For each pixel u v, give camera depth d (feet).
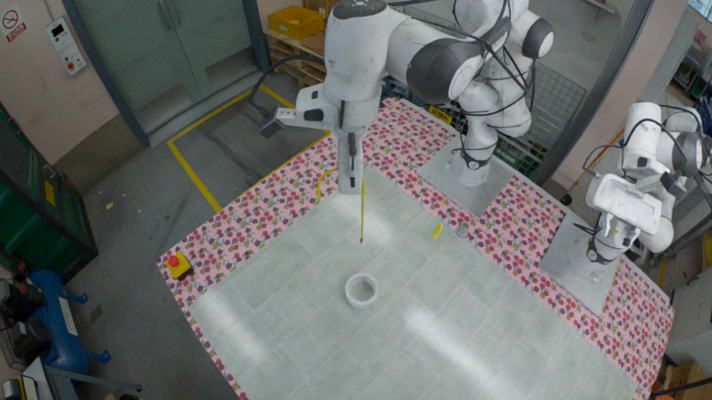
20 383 1.829
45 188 5.032
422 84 1.225
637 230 1.508
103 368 4.668
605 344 2.463
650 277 5.672
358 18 1.062
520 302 2.844
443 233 3.352
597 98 4.052
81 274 5.920
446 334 2.704
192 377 4.840
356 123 1.457
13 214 3.925
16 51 3.698
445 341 2.664
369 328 2.763
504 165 3.964
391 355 2.608
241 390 2.396
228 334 2.700
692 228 4.265
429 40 1.180
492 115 2.809
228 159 8.067
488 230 3.370
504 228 3.379
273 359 2.579
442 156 3.987
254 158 8.065
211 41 8.584
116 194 7.412
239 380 2.444
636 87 3.257
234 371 2.491
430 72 1.174
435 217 3.475
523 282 2.980
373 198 3.637
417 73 1.218
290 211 3.548
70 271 5.689
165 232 6.718
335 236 3.347
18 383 1.787
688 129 1.472
